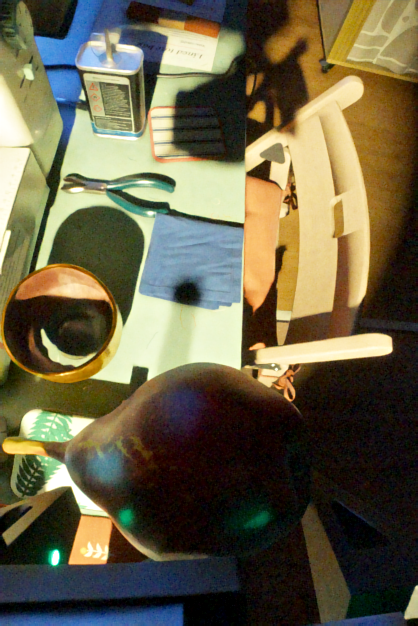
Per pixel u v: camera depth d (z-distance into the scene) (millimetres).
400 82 1639
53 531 96
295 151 574
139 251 396
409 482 1080
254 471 86
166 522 83
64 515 105
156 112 452
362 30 1333
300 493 95
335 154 510
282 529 89
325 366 1158
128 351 364
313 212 536
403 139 1514
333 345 398
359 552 83
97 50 345
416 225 1374
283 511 87
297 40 1632
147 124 450
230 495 84
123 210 409
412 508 1057
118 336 316
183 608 56
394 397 1156
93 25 498
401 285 1282
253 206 647
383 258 1305
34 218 355
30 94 308
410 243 1344
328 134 519
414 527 1040
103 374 355
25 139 321
